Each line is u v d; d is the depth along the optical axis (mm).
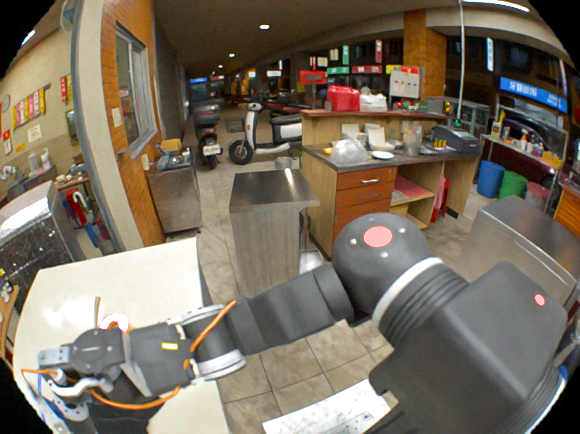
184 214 2239
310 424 616
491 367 93
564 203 1507
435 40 3129
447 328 125
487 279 150
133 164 1603
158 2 2385
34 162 2167
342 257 243
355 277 227
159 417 361
